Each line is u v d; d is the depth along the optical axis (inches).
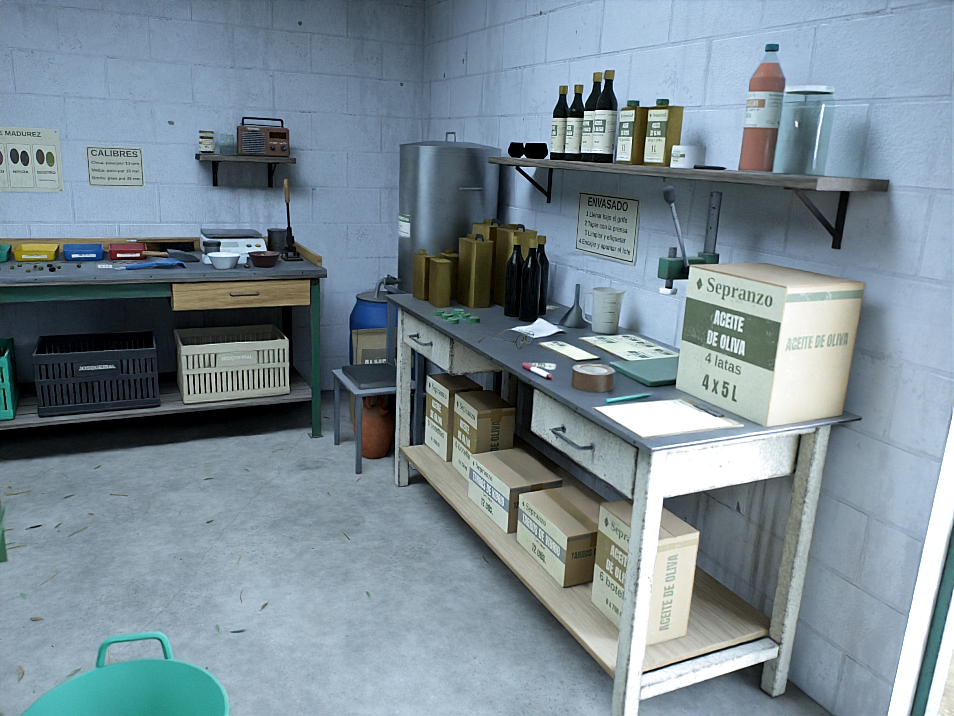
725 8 89.43
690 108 96.02
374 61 168.45
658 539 77.70
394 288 142.65
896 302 72.51
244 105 159.58
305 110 164.95
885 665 76.38
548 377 83.51
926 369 70.36
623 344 99.74
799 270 78.77
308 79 163.61
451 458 125.83
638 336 105.67
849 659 80.19
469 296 119.20
